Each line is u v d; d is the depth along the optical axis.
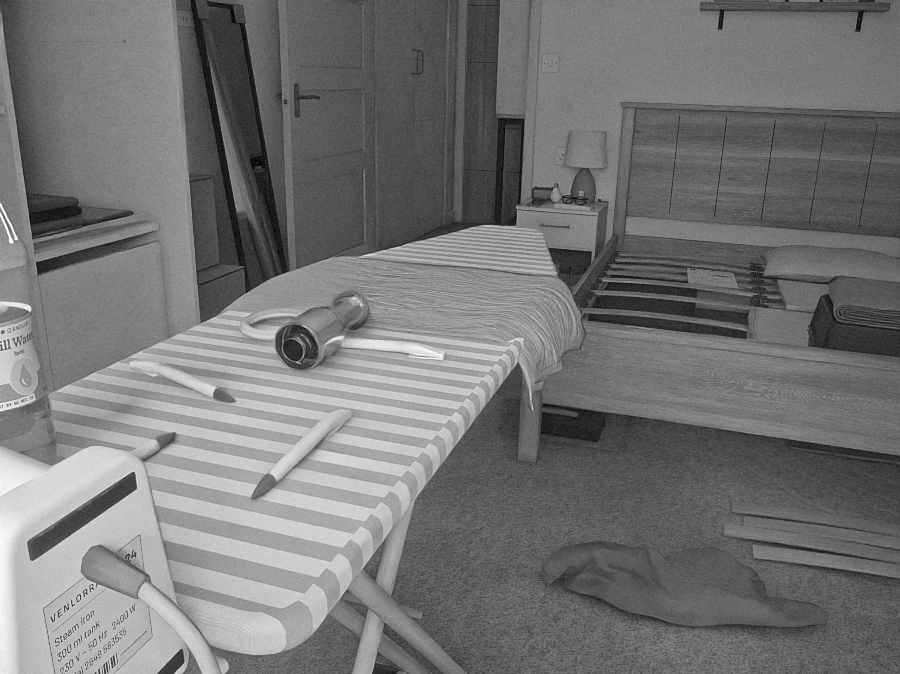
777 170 3.762
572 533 2.061
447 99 5.820
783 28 3.626
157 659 0.331
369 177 4.455
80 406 0.626
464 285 0.998
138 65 1.990
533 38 3.986
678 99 3.862
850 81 3.601
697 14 3.725
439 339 0.805
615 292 3.279
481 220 6.256
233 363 0.726
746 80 3.740
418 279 1.022
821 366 2.082
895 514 2.182
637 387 2.264
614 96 3.955
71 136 2.122
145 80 1.996
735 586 1.759
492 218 6.222
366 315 0.792
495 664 1.595
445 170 5.984
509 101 4.666
